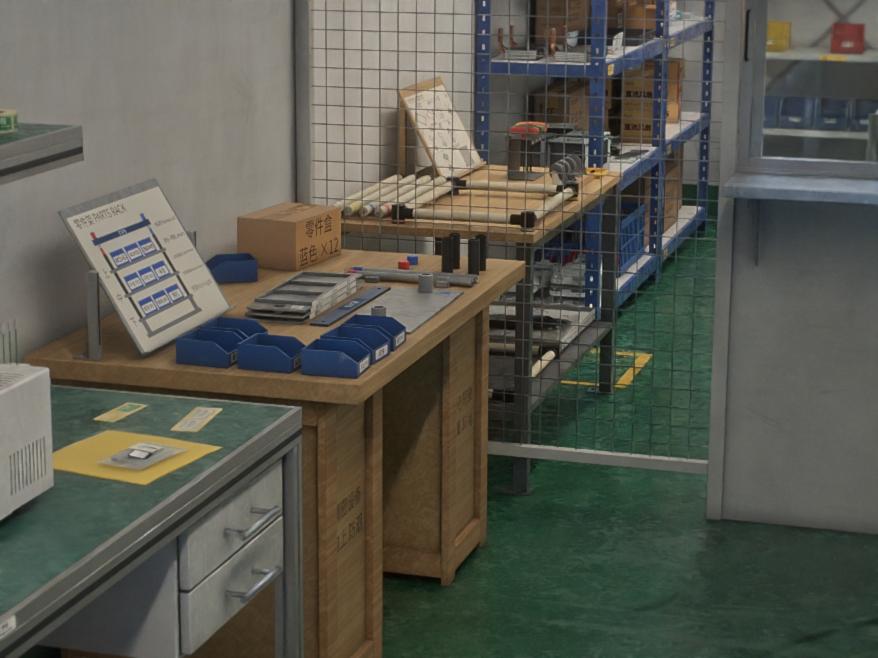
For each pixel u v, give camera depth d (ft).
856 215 15.978
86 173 13.453
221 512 10.174
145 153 14.330
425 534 15.258
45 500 9.439
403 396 15.062
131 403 11.146
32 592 8.244
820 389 16.374
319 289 14.181
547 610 14.763
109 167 13.784
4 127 10.788
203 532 9.963
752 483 16.721
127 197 13.293
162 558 9.799
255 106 16.298
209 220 15.547
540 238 17.445
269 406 11.109
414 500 15.223
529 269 17.034
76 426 10.689
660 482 17.863
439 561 15.207
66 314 13.319
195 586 9.949
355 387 11.974
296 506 11.136
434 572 15.240
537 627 14.431
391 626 14.433
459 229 17.137
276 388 12.131
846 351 16.241
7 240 12.471
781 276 16.265
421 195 18.066
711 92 29.729
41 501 9.424
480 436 15.874
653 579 15.422
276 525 10.961
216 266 14.826
